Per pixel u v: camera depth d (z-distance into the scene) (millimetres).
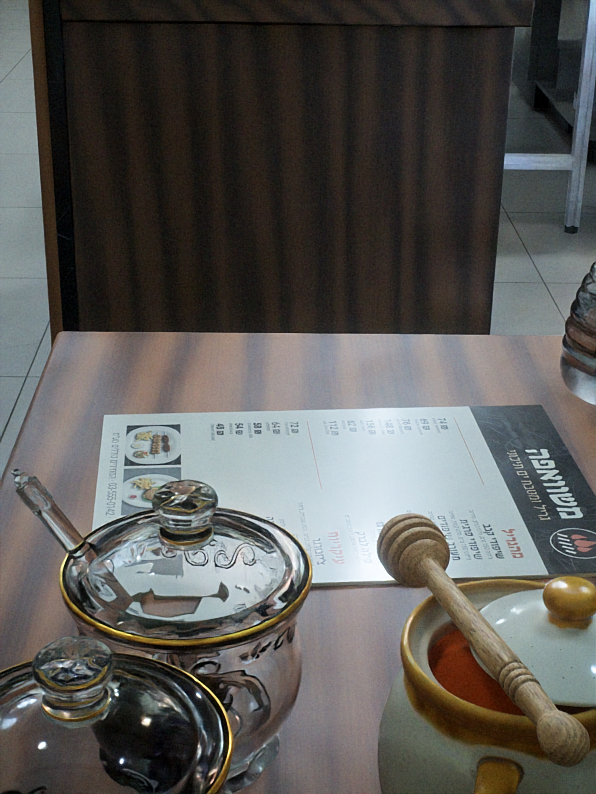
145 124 1686
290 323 1804
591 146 4594
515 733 457
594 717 459
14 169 4201
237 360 968
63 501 775
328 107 1681
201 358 970
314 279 1778
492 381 941
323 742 584
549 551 729
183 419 872
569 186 3658
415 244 1760
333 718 599
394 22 1628
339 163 1712
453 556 722
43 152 1719
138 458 820
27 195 3942
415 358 977
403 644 494
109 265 1764
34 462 818
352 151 1706
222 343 997
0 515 759
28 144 4491
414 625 509
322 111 1683
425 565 529
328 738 587
